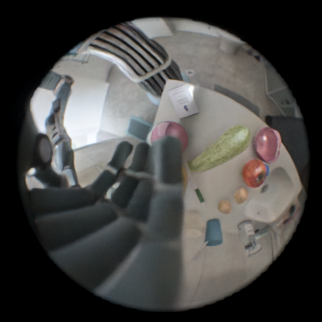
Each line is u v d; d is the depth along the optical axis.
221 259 0.162
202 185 0.244
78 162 0.419
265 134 0.097
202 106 0.169
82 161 0.443
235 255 0.160
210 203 0.256
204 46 0.324
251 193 0.189
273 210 0.192
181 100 0.163
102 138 1.492
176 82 0.162
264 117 0.496
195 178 0.244
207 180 0.233
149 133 0.919
